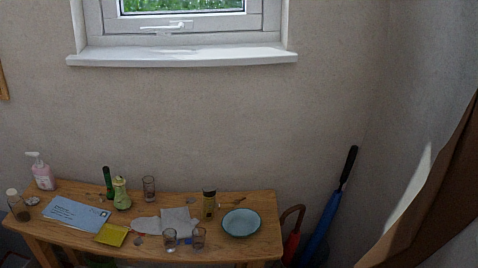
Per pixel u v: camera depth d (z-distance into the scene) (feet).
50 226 2.588
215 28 3.039
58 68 3.124
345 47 2.492
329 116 2.653
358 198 2.339
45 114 3.303
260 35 2.922
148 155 3.146
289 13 2.553
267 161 2.892
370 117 2.543
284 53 2.577
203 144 2.987
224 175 3.028
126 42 3.212
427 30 1.657
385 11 2.331
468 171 0.736
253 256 1.995
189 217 2.672
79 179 3.448
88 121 3.196
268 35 2.905
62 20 2.997
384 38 2.379
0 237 4.083
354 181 2.571
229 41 2.997
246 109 2.814
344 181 2.583
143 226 2.606
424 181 1.281
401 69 2.038
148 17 3.159
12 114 3.422
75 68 3.081
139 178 3.251
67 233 2.505
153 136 3.077
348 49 2.488
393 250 1.050
